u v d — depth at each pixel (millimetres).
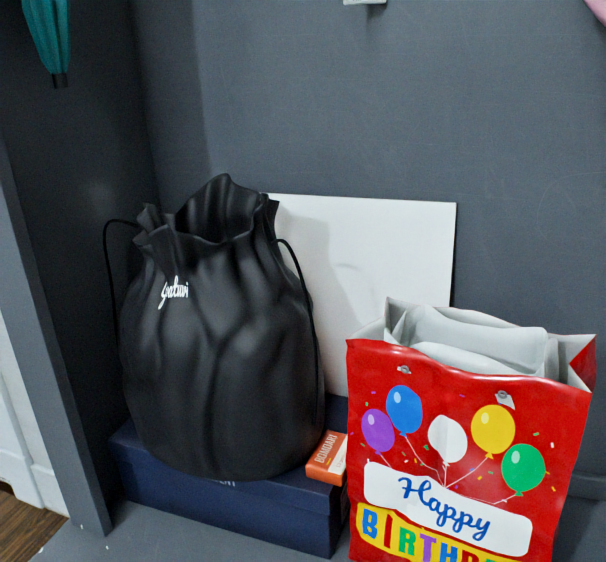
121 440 773
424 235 703
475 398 521
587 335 550
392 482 619
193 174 814
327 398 829
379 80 656
